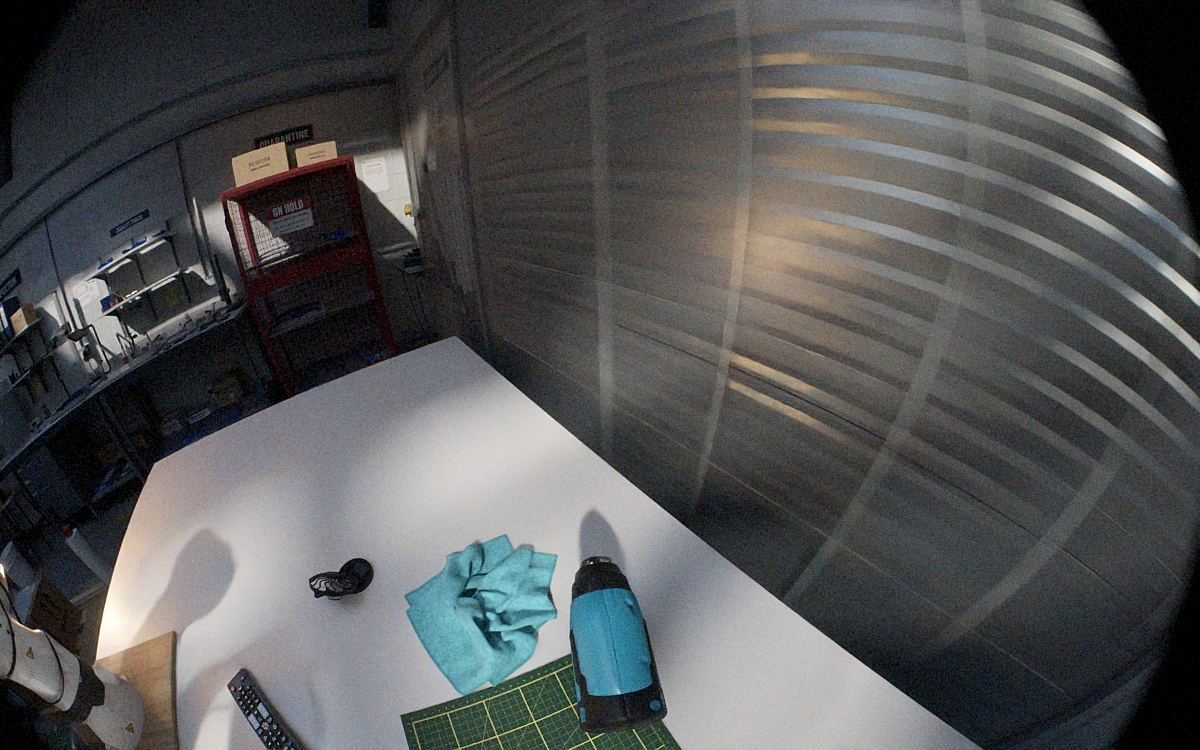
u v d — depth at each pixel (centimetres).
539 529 58.5
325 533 56.7
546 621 44.5
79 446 110.7
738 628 41.0
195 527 53.4
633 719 19.6
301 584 46.9
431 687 35.9
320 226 232.7
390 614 44.6
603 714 20.2
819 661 34.2
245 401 203.4
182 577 41.9
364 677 35.7
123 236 116.0
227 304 195.6
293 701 30.2
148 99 79.7
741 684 34.3
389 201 260.6
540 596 45.8
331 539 55.7
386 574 50.5
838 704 28.4
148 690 19.7
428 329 337.8
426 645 40.8
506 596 46.6
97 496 115.3
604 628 25.6
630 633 25.4
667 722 31.8
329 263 203.3
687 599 45.9
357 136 216.1
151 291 151.4
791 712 29.6
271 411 94.9
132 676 19.7
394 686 35.4
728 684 34.7
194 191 148.2
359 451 77.2
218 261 179.6
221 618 37.7
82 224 80.5
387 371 111.3
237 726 23.7
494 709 33.9
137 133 87.8
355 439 81.1
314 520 59.2
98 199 84.9
